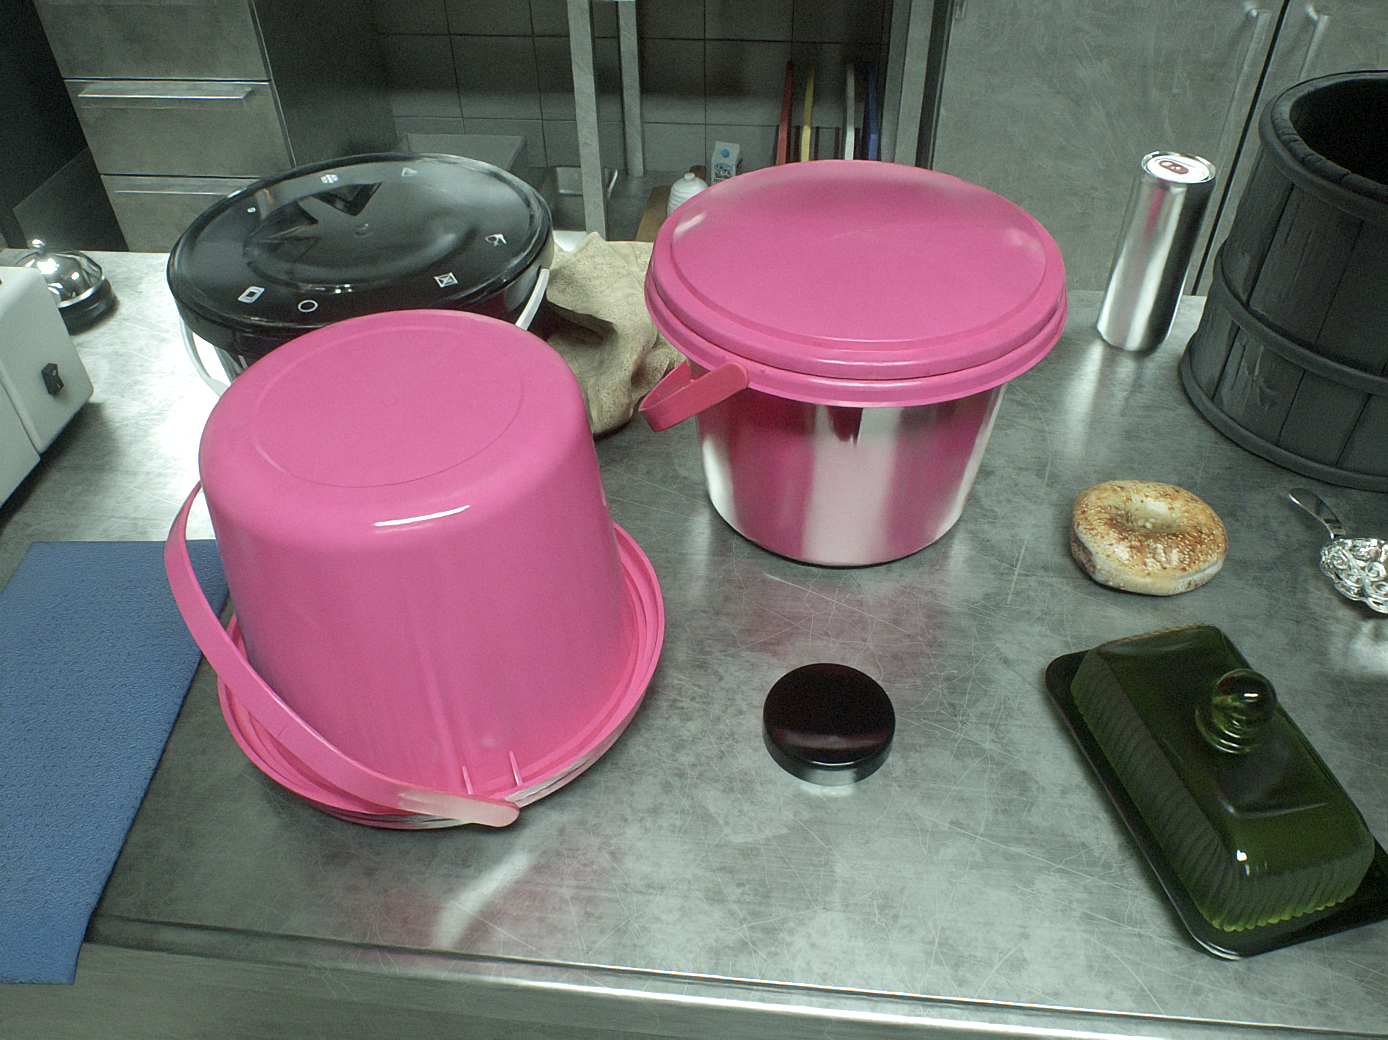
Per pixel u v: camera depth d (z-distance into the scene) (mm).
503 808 537
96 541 725
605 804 577
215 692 635
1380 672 634
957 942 518
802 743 583
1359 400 708
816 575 699
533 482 487
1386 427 713
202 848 560
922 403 568
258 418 512
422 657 499
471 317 572
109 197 2289
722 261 614
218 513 484
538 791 560
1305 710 615
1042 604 678
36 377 775
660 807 575
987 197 672
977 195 672
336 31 2360
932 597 684
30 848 556
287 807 577
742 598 685
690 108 2657
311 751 486
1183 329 904
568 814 573
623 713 578
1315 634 656
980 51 1892
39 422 781
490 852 557
